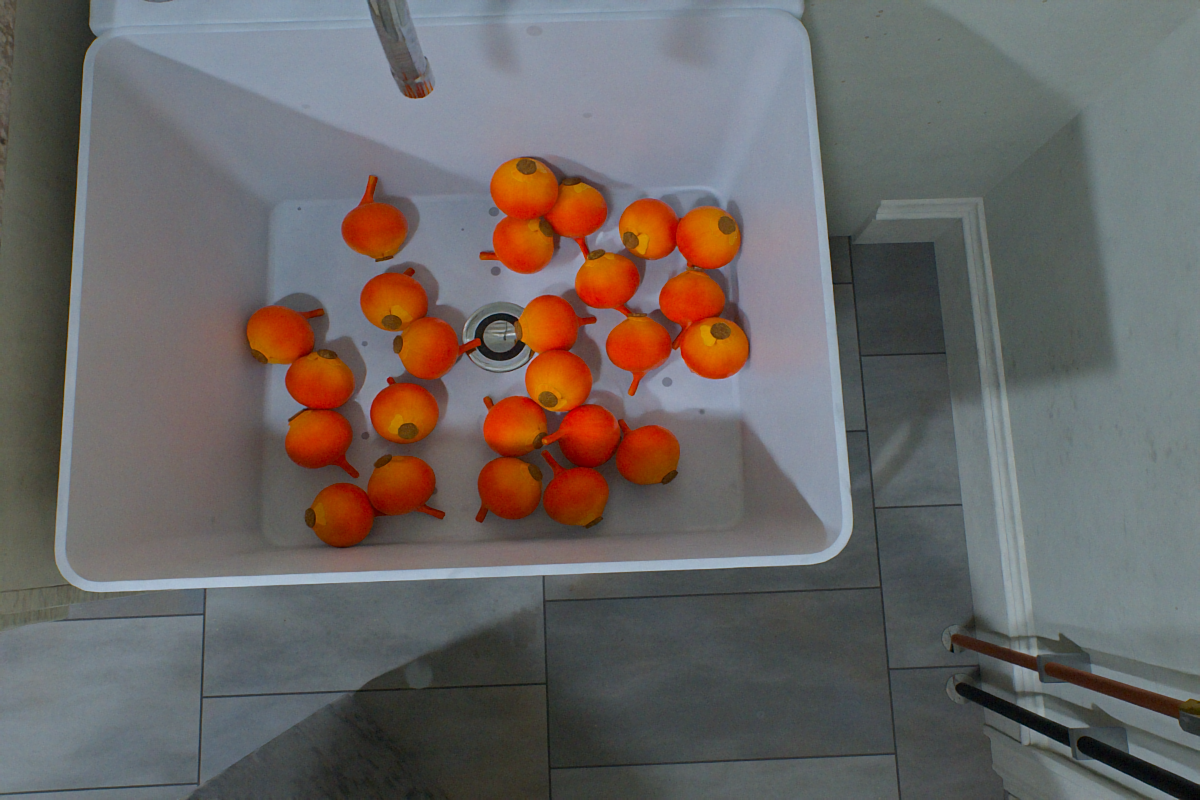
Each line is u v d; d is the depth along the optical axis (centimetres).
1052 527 121.4
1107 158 104.7
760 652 143.4
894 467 148.5
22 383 65.3
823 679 142.8
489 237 97.2
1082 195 110.4
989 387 136.3
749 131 83.8
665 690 142.4
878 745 141.2
